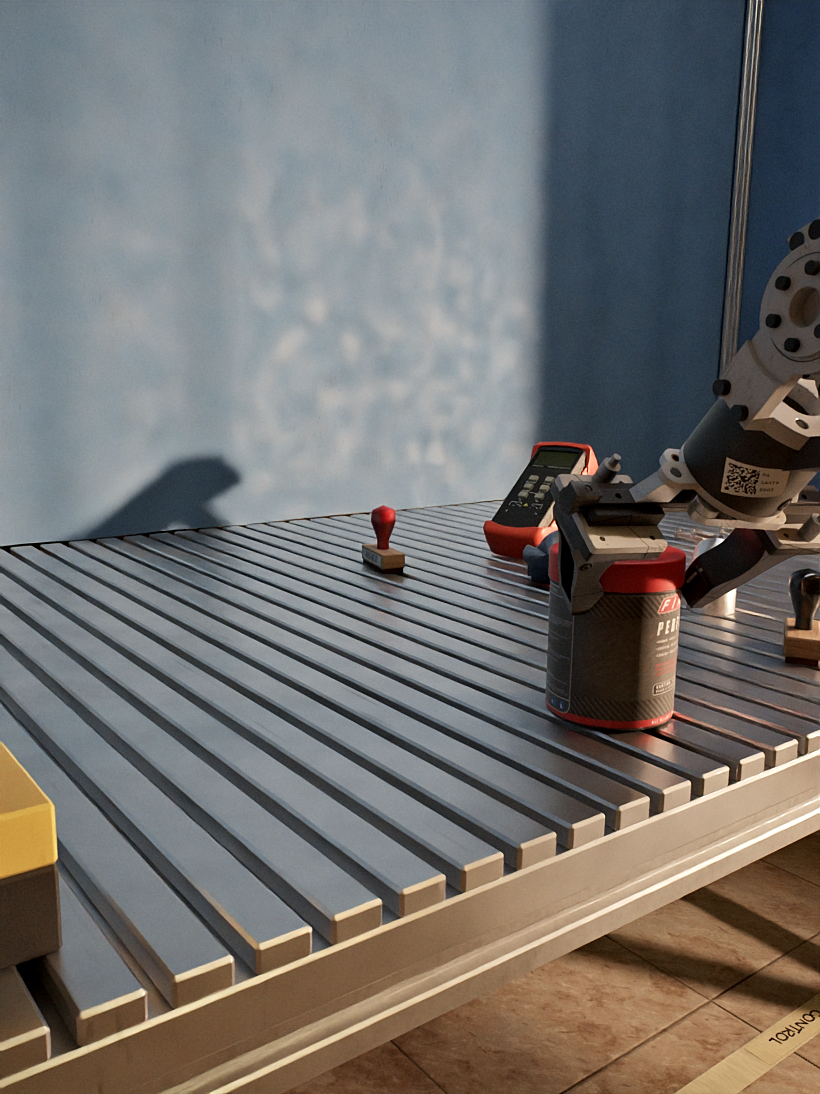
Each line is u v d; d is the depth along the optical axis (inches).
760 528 18.32
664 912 65.01
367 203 48.29
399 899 14.52
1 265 38.81
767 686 24.28
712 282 65.10
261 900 14.17
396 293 50.02
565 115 54.89
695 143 62.09
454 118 50.38
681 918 64.33
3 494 40.27
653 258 61.08
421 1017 15.69
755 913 65.06
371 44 47.00
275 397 46.82
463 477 54.69
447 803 17.43
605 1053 51.58
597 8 55.00
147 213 41.90
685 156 61.76
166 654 25.95
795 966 59.34
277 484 47.68
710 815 19.07
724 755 19.77
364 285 48.96
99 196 40.44
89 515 42.31
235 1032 13.04
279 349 46.55
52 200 39.42
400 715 21.71
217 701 22.43
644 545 17.69
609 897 18.62
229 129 43.21
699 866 19.89
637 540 17.71
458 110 50.45
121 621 30.22
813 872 70.48
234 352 45.03
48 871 12.58
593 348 59.40
